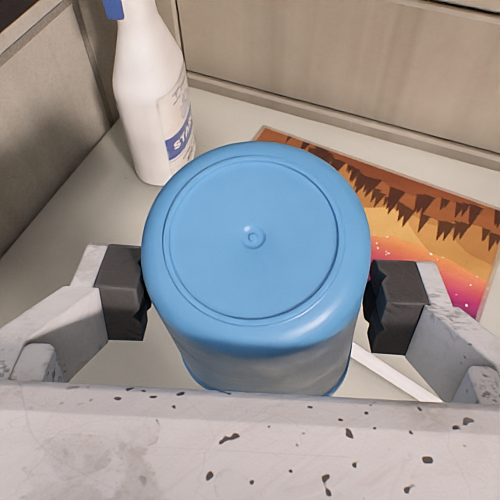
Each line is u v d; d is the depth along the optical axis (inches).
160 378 16.80
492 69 19.50
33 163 19.91
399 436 3.08
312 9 20.54
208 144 22.84
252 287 4.14
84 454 2.90
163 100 17.90
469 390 3.81
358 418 3.17
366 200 20.84
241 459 2.92
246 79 24.71
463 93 20.75
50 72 19.14
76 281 4.46
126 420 3.07
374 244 19.62
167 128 18.93
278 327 4.03
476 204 20.65
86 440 2.96
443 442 3.06
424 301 4.48
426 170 21.79
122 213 20.70
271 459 2.93
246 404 3.22
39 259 19.50
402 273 4.76
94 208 20.86
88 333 4.53
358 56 21.35
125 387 3.31
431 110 21.95
